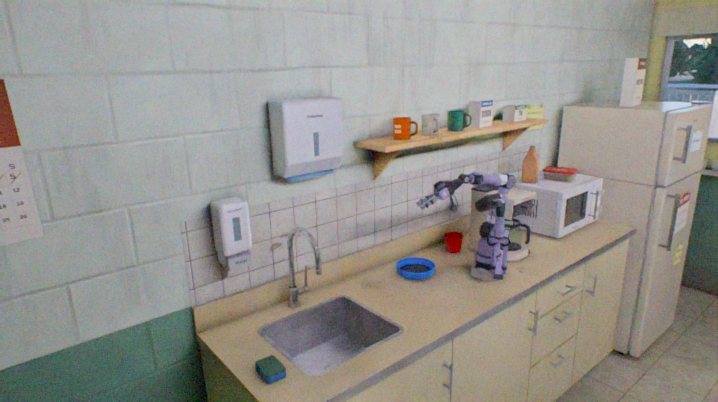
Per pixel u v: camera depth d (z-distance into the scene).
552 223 2.507
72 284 1.426
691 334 3.228
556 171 2.623
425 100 2.246
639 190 2.718
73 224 1.394
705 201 3.677
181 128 1.539
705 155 3.618
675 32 3.608
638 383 2.754
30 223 1.323
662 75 3.799
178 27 1.470
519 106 2.539
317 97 1.822
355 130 2.009
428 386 1.703
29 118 1.274
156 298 1.601
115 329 1.535
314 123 1.734
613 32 3.328
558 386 2.471
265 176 1.775
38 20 1.244
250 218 1.769
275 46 1.693
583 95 3.234
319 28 1.794
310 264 1.998
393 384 1.569
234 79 1.620
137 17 1.392
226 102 1.619
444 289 1.996
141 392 1.634
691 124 2.671
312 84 1.825
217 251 1.697
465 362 1.832
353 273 2.149
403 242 2.325
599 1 3.113
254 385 1.422
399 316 1.791
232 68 1.608
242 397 1.489
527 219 2.620
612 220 2.871
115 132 1.416
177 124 1.528
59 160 1.339
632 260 2.826
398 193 2.255
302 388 1.404
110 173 1.431
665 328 3.190
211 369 1.689
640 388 2.712
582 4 2.984
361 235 2.155
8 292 1.325
